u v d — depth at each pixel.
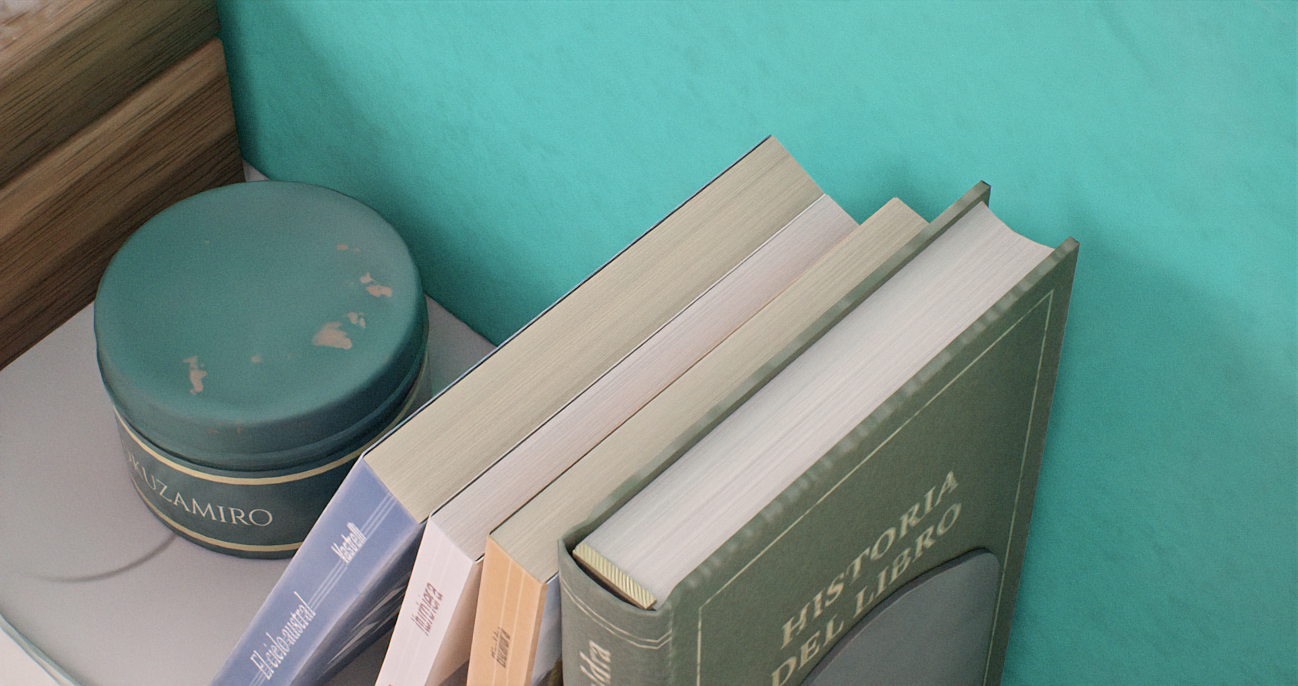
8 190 0.737
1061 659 0.658
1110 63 0.521
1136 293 0.556
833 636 0.556
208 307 0.709
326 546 0.571
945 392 0.530
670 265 0.567
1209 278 0.537
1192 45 0.502
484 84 0.700
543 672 0.539
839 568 0.537
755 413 0.517
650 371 0.548
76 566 0.727
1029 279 0.535
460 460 0.536
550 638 0.527
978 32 0.545
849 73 0.584
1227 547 0.583
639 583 0.491
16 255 0.752
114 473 0.748
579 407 0.541
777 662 0.539
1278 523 0.565
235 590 0.722
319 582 0.586
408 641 0.568
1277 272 0.521
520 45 0.676
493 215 0.737
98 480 0.747
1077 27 0.522
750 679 0.533
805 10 0.582
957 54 0.554
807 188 0.585
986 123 0.560
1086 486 0.609
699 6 0.610
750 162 0.583
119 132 0.759
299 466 0.697
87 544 0.732
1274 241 0.516
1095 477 0.604
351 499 0.546
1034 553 0.640
